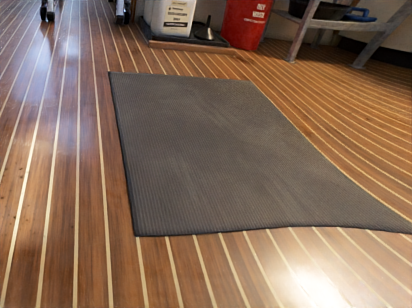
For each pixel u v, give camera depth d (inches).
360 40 55.81
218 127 30.00
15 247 17.78
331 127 30.54
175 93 36.25
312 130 29.89
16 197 21.50
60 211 20.56
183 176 23.66
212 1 60.70
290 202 20.52
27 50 47.26
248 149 26.72
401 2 50.15
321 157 25.38
